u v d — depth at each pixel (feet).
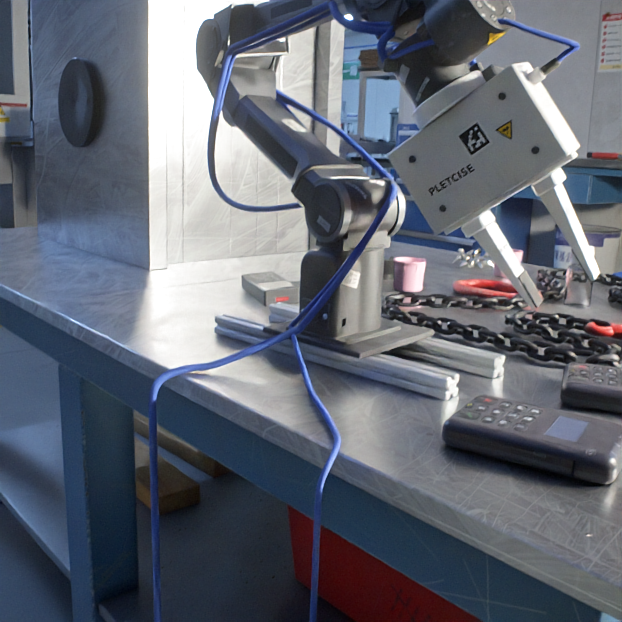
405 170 2.117
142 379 2.659
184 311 2.981
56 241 4.826
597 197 10.435
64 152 4.559
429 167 2.074
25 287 3.345
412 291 3.465
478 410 1.763
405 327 2.485
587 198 10.256
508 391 2.120
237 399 1.984
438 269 4.227
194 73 3.972
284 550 3.908
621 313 3.217
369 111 47.797
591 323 2.790
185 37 3.893
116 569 3.417
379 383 2.158
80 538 3.357
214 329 2.654
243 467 2.213
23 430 5.367
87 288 3.369
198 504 4.377
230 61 2.605
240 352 2.215
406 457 1.646
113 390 2.864
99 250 4.323
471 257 4.745
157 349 2.429
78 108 4.216
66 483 3.404
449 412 1.937
